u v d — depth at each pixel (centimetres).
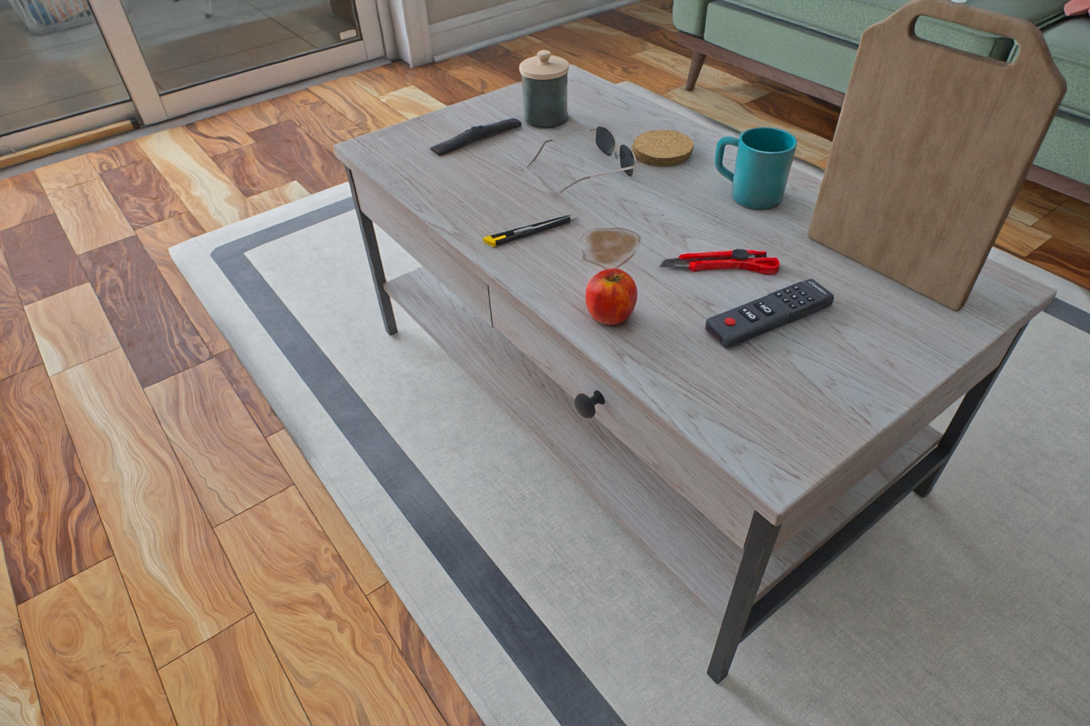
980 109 75.8
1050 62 69.3
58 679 104.1
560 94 125.0
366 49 264.4
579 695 100.0
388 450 132.9
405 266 174.5
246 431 137.9
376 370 148.5
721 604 94.1
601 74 254.8
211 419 140.4
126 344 157.4
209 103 241.5
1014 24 69.7
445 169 118.8
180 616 110.7
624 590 111.2
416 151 123.7
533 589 111.9
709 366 83.4
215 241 185.0
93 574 116.4
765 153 100.4
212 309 164.8
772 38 201.9
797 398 79.4
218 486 128.6
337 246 181.6
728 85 244.8
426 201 111.7
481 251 101.5
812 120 224.2
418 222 110.0
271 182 206.7
